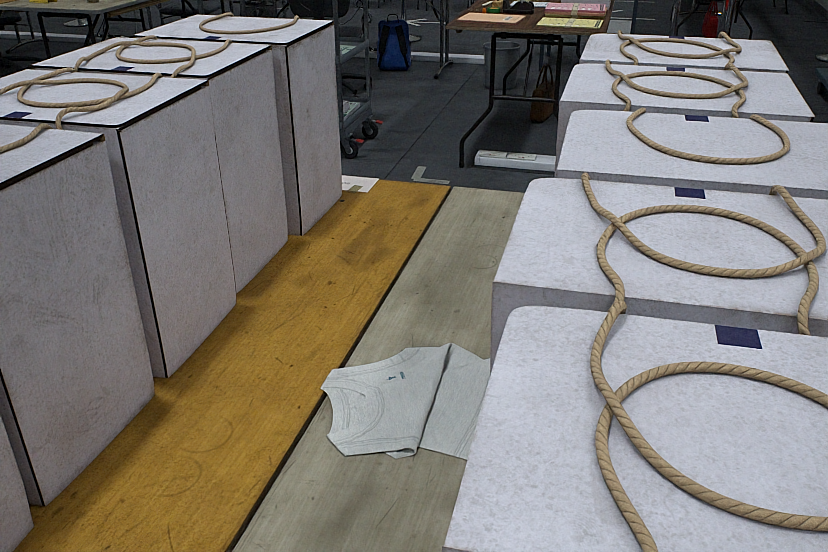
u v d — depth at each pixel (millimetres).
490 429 465
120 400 1099
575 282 628
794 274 638
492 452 447
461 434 1096
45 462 964
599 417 475
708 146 928
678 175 843
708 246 686
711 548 383
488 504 411
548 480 426
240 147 1402
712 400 489
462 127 4763
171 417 1138
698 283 625
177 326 1228
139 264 1125
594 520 400
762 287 619
